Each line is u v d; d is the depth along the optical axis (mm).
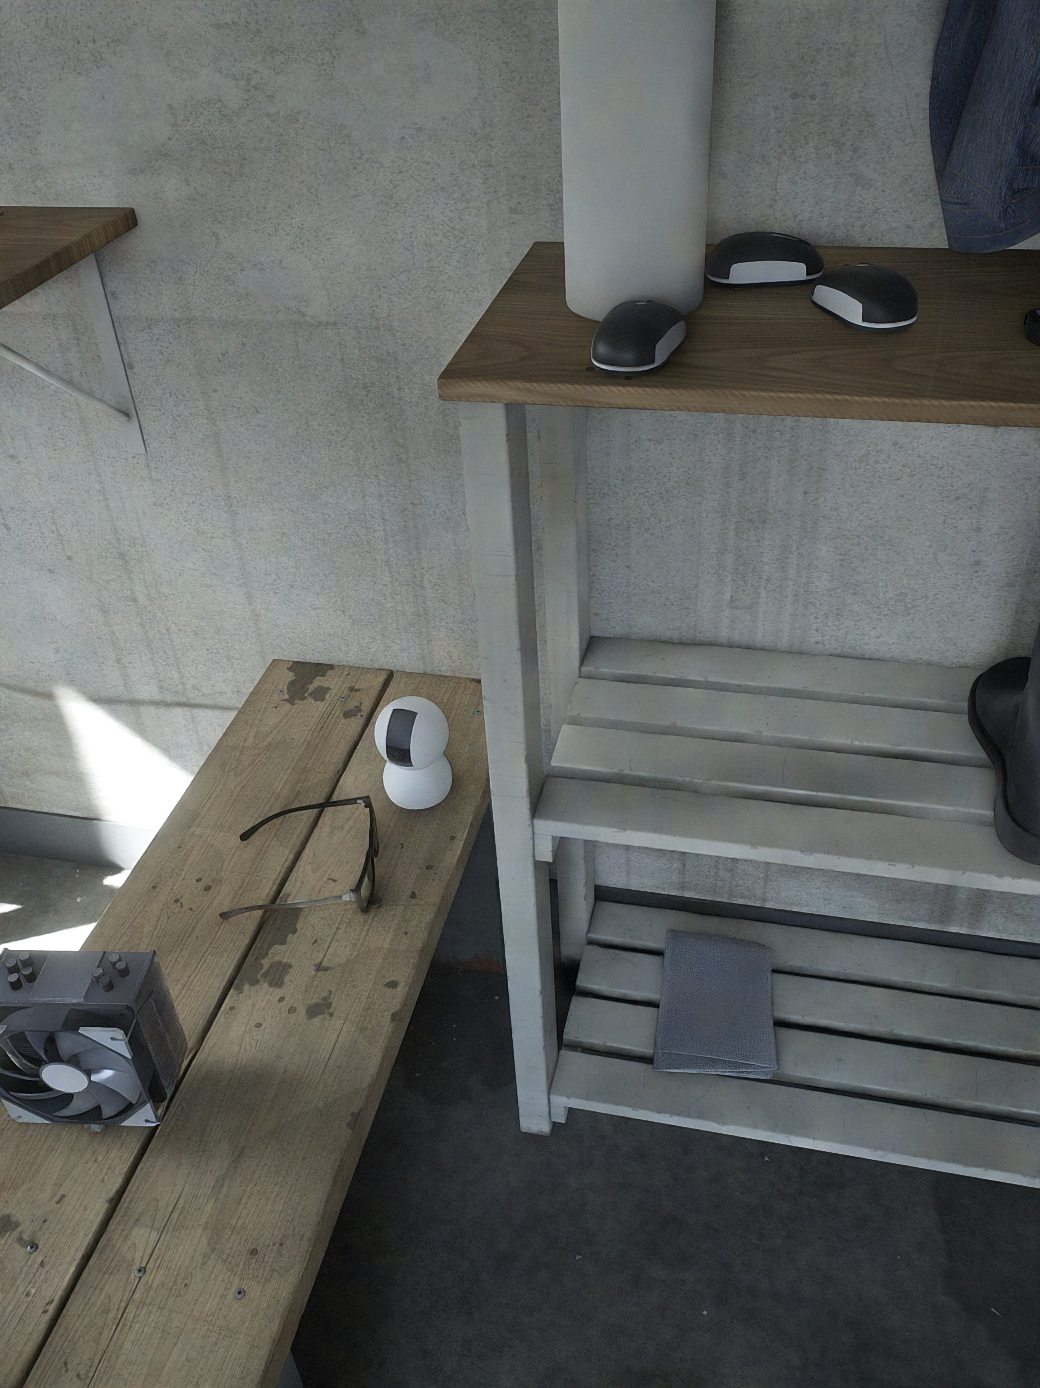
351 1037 1028
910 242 1047
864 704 1259
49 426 1378
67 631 1571
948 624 1267
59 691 1644
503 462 897
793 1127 1338
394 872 1186
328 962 1097
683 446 1213
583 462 1216
